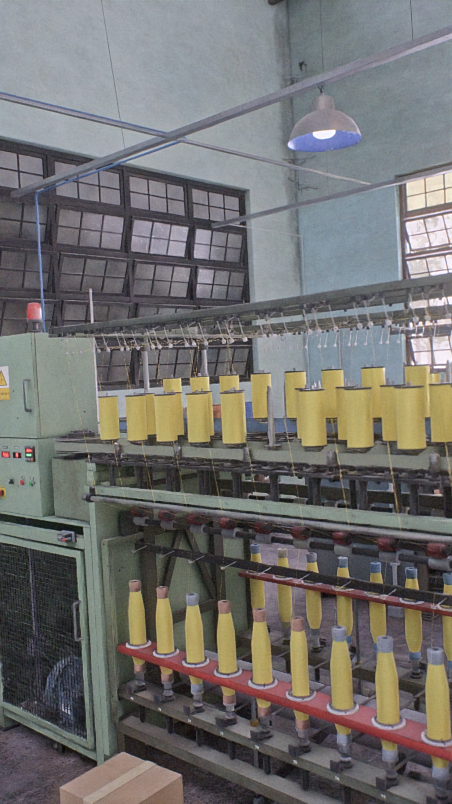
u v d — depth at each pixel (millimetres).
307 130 4228
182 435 3090
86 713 3274
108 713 3214
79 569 3245
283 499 3506
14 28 6684
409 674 3170
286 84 9496
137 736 3121
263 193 9138
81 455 3349
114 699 3195
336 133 4532
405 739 2262
